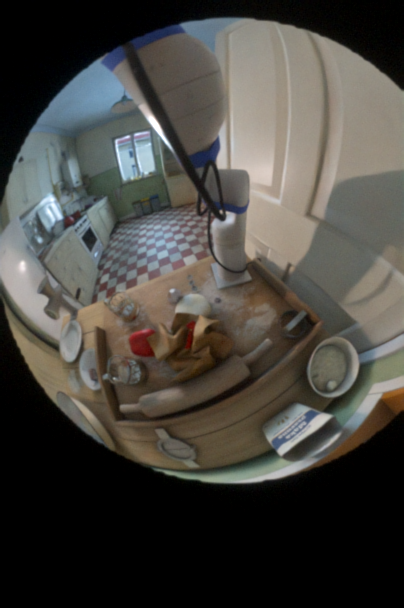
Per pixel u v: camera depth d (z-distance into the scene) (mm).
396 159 66
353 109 77
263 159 357
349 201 200
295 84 121
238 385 191
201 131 94
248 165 427
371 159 115
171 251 1753
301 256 380
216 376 175
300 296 441
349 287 252
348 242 231
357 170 154
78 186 1353
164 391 141
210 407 127
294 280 447
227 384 165
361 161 137
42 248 449
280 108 208
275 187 375
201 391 148
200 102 62
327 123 150
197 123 83
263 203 443
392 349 86
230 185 221
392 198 110
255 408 149
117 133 1506
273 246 485
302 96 138
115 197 2368
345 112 97
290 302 346
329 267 298
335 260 276
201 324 240
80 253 1002
